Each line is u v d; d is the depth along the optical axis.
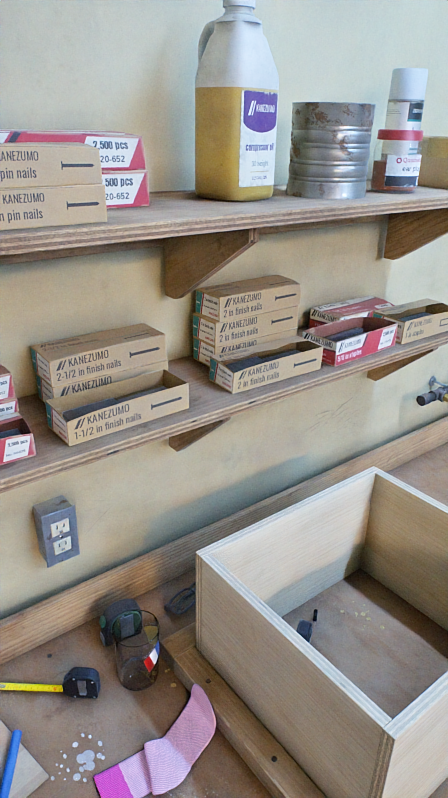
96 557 1.150
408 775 0.748
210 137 0.821
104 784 0.852
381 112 1.198
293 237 1.171
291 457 1.427
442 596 1.119
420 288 1.510
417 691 1.009
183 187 0.977
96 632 1.108
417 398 1.595
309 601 1.193
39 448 0.786
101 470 1.082
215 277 1.086
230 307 1.012
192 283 0.931
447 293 1.598
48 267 0.883
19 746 0.899
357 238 1.291
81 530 1.103
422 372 1.665
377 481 1.180
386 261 1.383
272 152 0.848
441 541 1.088
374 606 1.185
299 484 1.428
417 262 1.461
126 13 0.822
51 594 1.113
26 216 0.599
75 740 0.915
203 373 1.034
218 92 0.788
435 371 1.708
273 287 1.063
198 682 0.971
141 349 0.931
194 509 1.277
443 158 1.088
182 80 0.908
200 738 0.919
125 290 0.978
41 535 1.017
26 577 1.063
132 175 0.754
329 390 1.425
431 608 1.149
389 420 1.647
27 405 0.902
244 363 1.014
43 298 0.895
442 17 1.210
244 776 0.871
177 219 0.683
